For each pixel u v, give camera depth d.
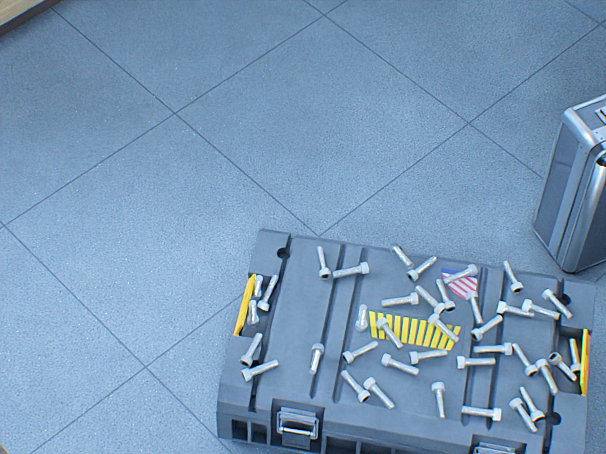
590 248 2.225
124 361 2.168
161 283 2.263
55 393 2.130
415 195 2.385
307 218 2.351
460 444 1.910
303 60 2.587
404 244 2.318
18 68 2.566
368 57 2.593
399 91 2.539
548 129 2.484
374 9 2.676
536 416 1.891
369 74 2.566
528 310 1.996
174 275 2.273
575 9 2.681
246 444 2.078
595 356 2.182
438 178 2.409
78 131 2.470
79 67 2.569
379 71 2.571
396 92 2.538
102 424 2.097
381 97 2.529
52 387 2.137
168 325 2.211
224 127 2.479
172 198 2.375
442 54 2.600
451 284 2.050
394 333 1.981
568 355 2.011
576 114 2.071
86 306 2.232
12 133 2.465
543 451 1.912
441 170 2.421
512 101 2.526
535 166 2.429
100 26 2.638
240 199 2.375
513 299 2.034
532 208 2.369
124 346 2.185
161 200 2.372
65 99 2.518
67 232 2.327
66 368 2.159
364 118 2.496
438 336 1.992
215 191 2.386
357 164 2.428
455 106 2.517
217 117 2.494
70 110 2.501
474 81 2.557
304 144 2.456
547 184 2.213
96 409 2.113
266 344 2.001
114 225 2.337
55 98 2.519
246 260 2.294
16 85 2.539
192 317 2.221
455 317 2.013
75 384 2.141
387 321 1.990
